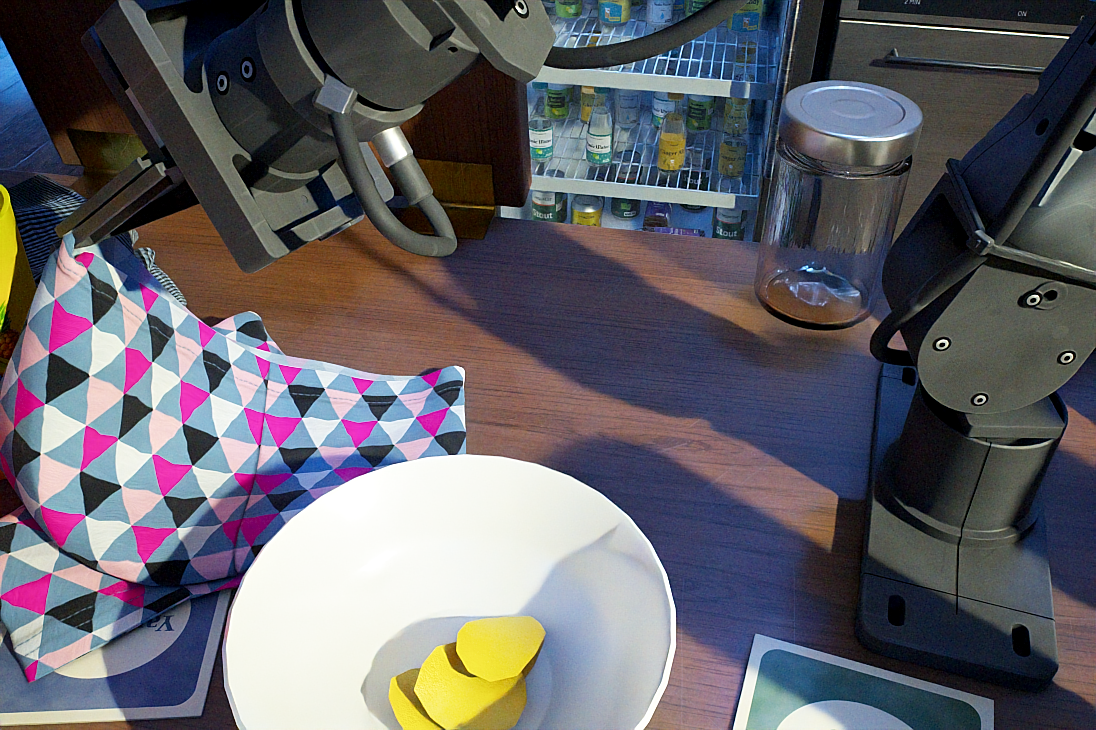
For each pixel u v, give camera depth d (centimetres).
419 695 35.3
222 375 47.1
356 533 39.3
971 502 40.8
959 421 39.2
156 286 45.3
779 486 46.2
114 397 41.4
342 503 38.8
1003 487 40.1
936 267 36.5
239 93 32.8
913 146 49.5
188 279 59.7
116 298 41.0
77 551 40.3
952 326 35.3
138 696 37.2
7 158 276.5
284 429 48.0
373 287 59.1
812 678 37.9
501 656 36.4
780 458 47.7
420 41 29.0
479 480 40.3
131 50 32.6
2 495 45.6
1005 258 33.4
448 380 50.8
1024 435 38.4
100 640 38.8
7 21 61.5
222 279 59.7
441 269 60.6
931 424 40.4
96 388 40.6
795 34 149.9
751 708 36.9
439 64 29.8
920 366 36.5
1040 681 37.1
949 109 159.2
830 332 55.6
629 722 31.6
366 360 53.6
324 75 30.8
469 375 52.6
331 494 38.6
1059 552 43.1
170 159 34.9
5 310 42.0
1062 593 41.3
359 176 30.2
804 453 48.0
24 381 39.9
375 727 35.7
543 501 39.8
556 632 38.5
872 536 42.4
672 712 37.0
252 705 32.0
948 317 35.0
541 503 39.9
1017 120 34.7
